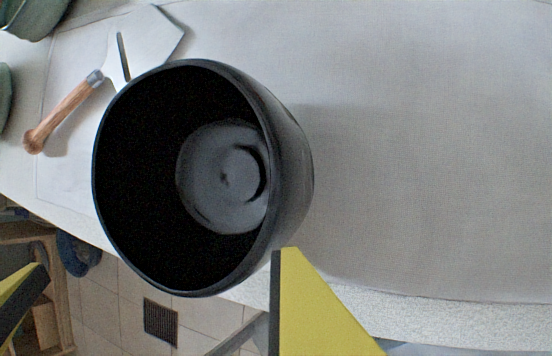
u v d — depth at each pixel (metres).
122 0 0.292
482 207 0.189
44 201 0.323
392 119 0.208
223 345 0.862
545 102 0.176
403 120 0.206
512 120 0.183
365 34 0.214
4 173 0.368
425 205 0.200
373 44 0.213
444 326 0.193
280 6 0.233
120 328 1.417
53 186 0.314
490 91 0.188
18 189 0.349
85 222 0.295
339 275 0.216
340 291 0.216
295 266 0.056
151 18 0.267
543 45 0.175
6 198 0.950
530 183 0.178
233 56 0.244
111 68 0.273
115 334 1.432
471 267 0.189
